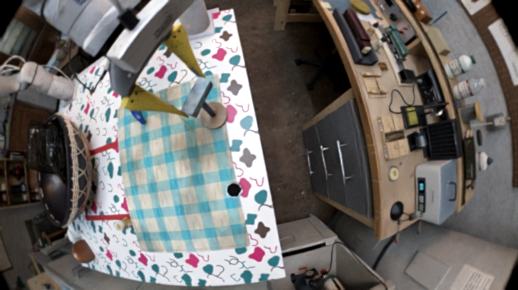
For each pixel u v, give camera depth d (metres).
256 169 0.431
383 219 0.411
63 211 0.340
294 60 1.226
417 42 0.340
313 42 1.234
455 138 0.268
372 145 0.426
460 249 0.228
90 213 0.423
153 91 0.439
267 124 1.206
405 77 0.384
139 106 0.204
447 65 0.277
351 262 0.554
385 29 0.392
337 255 0.705
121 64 0.091
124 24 0.072
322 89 1.217
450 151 0.298
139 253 0.420
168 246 0.419
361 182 0.529
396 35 0.359
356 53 0.397
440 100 0.333
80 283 0.339
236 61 0.442
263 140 1.201
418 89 0.428
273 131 1.204
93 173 0.429
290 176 1.193
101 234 0.421
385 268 0.515
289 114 1.209
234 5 1.250
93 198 0.426
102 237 0.420
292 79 1.219
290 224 1.032
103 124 0.435
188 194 0.425
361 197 0.537
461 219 0.396
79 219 0.421
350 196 0.621
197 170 0.428
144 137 0.430
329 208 1.184
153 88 0.439
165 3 0.084
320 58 1.138
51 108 1.083
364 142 0.502
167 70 0.442
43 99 0.897
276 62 1.224
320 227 0.878
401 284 0.380
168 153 0.429
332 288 0.537
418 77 0.402
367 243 0.714
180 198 0.425
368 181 0.498
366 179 0.498
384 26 0.425
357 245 0.794
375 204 0.439
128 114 0.433
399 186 0.414
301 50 1.230
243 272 0.421
